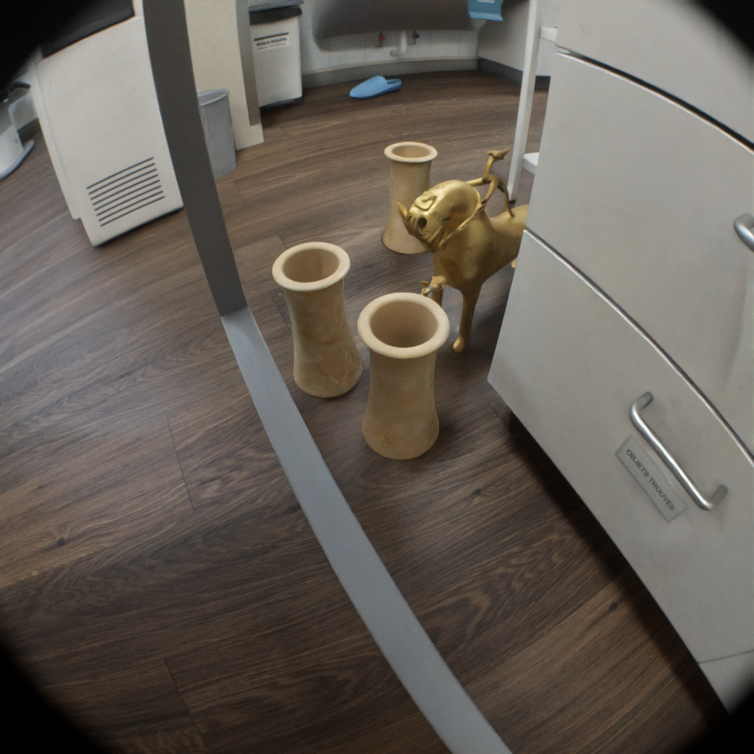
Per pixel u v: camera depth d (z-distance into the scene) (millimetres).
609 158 269
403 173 783
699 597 318
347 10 1364
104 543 521
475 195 542
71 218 1142
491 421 667
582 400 420
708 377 264
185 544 536
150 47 239
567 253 360
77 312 834
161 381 711
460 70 2115
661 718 352
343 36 1675
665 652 419
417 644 287
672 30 156
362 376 720
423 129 1397
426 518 573
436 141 1323
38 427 639
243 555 533
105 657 408
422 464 624
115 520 547
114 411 670
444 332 479
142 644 433
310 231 977
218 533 551
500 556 537
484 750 226
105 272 921
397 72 1976
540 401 491
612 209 291
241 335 480
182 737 353
